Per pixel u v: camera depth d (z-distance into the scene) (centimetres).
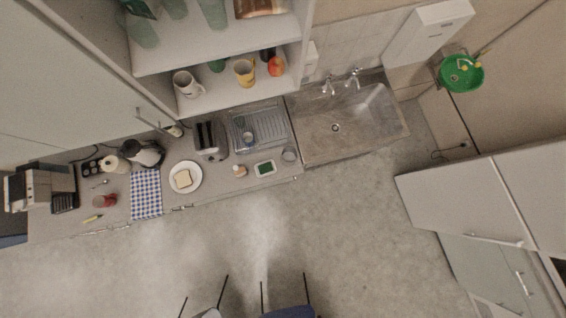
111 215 131.8
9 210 106.4
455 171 146.4
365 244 211.5
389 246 211.0
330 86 136.6
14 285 203.9
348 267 206.7
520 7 126.8
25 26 37.3
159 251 210.4
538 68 137.8
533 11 133.4
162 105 74.7
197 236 213.6
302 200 221.4
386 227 215.1
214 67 86.2
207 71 90.5
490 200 127.6
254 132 143.5
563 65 126.8
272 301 200.2
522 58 144.3
